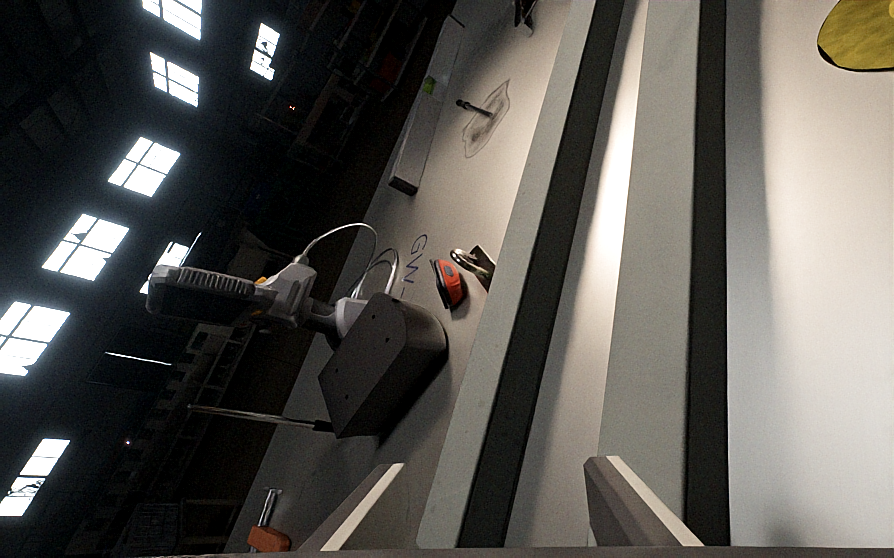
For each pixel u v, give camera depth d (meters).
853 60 0.208
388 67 5.853
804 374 0.168
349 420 0.375
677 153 0.224
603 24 0.389
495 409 0.255
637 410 0.178
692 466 0.158
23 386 17.827
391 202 0.786
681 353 0.174
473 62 0.767
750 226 0.213
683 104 0.237
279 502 0.565
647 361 0.184
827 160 0.198
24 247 18.520
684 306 0.182
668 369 0.175
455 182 0.570
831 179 0.193
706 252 0.201
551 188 0.313
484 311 0.306
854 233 0.176
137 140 21.672
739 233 0.216
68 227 19.459
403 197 0.737
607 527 0.078
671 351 0.178
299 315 0.454
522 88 0.530
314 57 10.960
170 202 21.988
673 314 0.184
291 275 0.457
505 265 0.311
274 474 0.633
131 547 2.139
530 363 0.277
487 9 0.862
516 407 0.265
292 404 0.720
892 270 0.161
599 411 0.236
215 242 12.844
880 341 0.155
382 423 0.406
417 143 0.725
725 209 0.227
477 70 0.724
